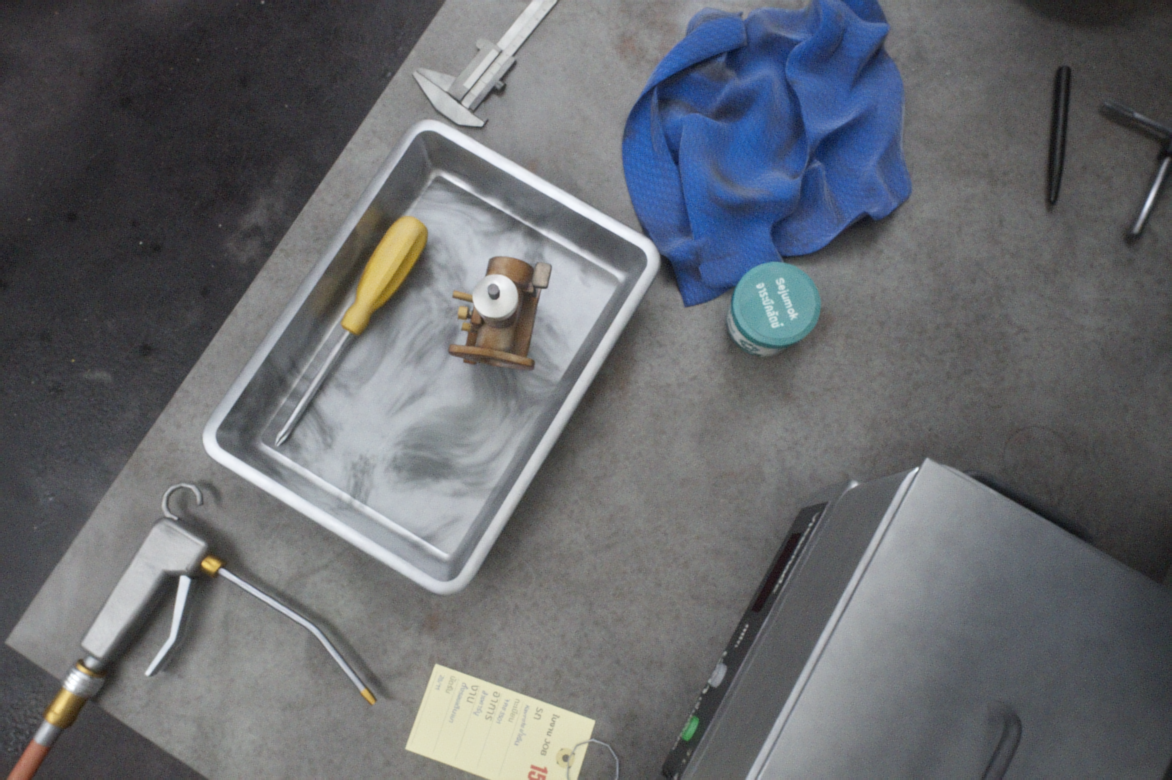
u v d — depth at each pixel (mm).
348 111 1658
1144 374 688
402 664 648
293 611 642
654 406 683
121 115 1656
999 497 456
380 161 719
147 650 650
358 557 662
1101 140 723
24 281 1597
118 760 1450
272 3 1698
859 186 707
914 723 432
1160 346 692
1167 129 713
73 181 1632
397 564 621
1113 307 697
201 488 671
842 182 713
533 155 720
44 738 620
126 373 1567
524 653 649
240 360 689
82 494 1528
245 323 694
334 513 634
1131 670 437
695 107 719
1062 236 708
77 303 1590
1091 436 679
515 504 629
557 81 732
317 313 675
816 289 648
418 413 678
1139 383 686
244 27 1688
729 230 688
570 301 695
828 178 713
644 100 717
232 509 668
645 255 664
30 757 619
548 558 662
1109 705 434
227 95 1663
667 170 700
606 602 656
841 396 684
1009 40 739
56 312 1587
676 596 657
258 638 651
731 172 711
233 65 1674
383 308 694
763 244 689
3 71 1672
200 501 655
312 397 675
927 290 700
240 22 1690
